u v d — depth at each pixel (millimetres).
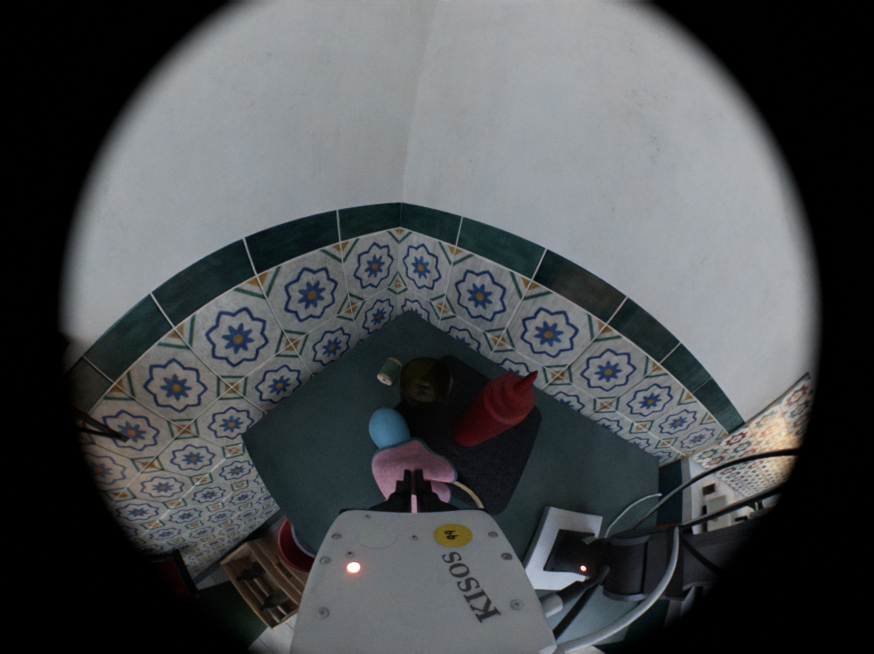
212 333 126
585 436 267
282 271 201
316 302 283
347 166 195
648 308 158
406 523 61
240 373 182
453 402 310
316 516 123
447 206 282
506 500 184
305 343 297
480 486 203
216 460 123
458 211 276
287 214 167
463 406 307
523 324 312
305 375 326
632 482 159
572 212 179
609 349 225
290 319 248
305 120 100
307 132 115
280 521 334
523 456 242
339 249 272
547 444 260
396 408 285
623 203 127
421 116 197
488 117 157
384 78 114
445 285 376
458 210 275
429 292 414
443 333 440
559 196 178
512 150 174
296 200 167
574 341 263
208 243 89
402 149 245
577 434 272
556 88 80
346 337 396
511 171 194
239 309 159
